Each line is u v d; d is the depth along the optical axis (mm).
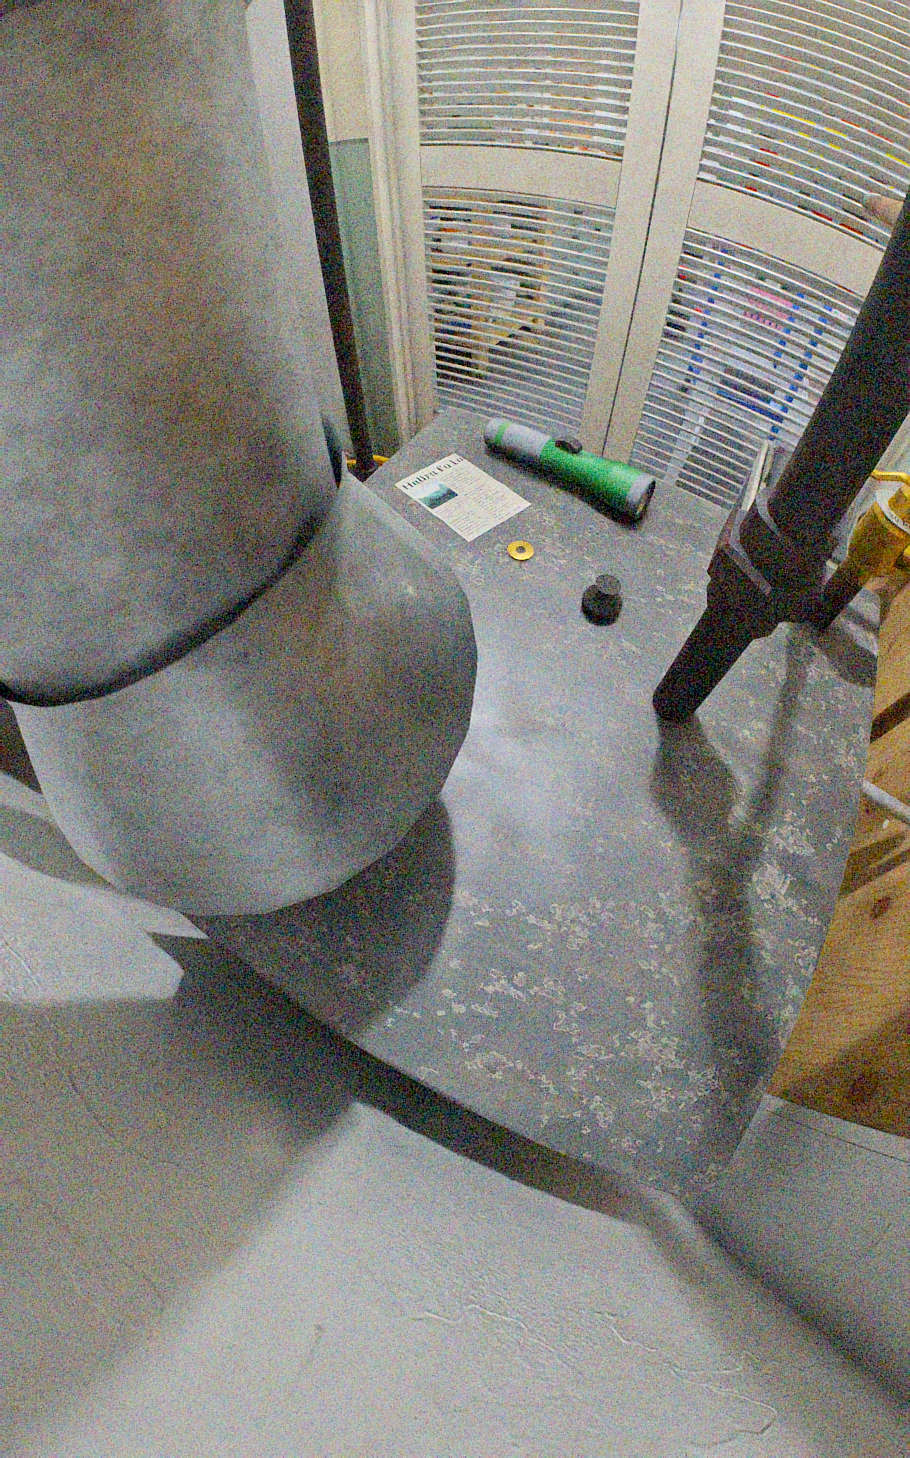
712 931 285
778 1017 257
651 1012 265
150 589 90
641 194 661
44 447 56
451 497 446
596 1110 241
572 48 413
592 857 308
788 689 358
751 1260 258
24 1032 173
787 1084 412
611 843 312
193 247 52
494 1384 94
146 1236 108
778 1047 248
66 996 236
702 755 336
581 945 285
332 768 149
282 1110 287
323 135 280
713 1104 236
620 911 293
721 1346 133
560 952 284
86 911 383
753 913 288
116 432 63
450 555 415
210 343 67
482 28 417
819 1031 420
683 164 562
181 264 53
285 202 887
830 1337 123
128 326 53
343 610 141
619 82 457
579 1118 239
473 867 307
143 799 130
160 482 76
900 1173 200
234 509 94
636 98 473
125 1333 58
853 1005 393
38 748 129
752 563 204
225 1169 184
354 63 510
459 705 188
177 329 59
